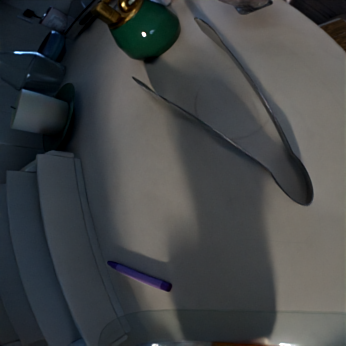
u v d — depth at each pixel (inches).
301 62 4.05
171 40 6.35
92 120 9.37
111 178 8.13
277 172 4.61
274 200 4.62
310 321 3.39
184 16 6.50
